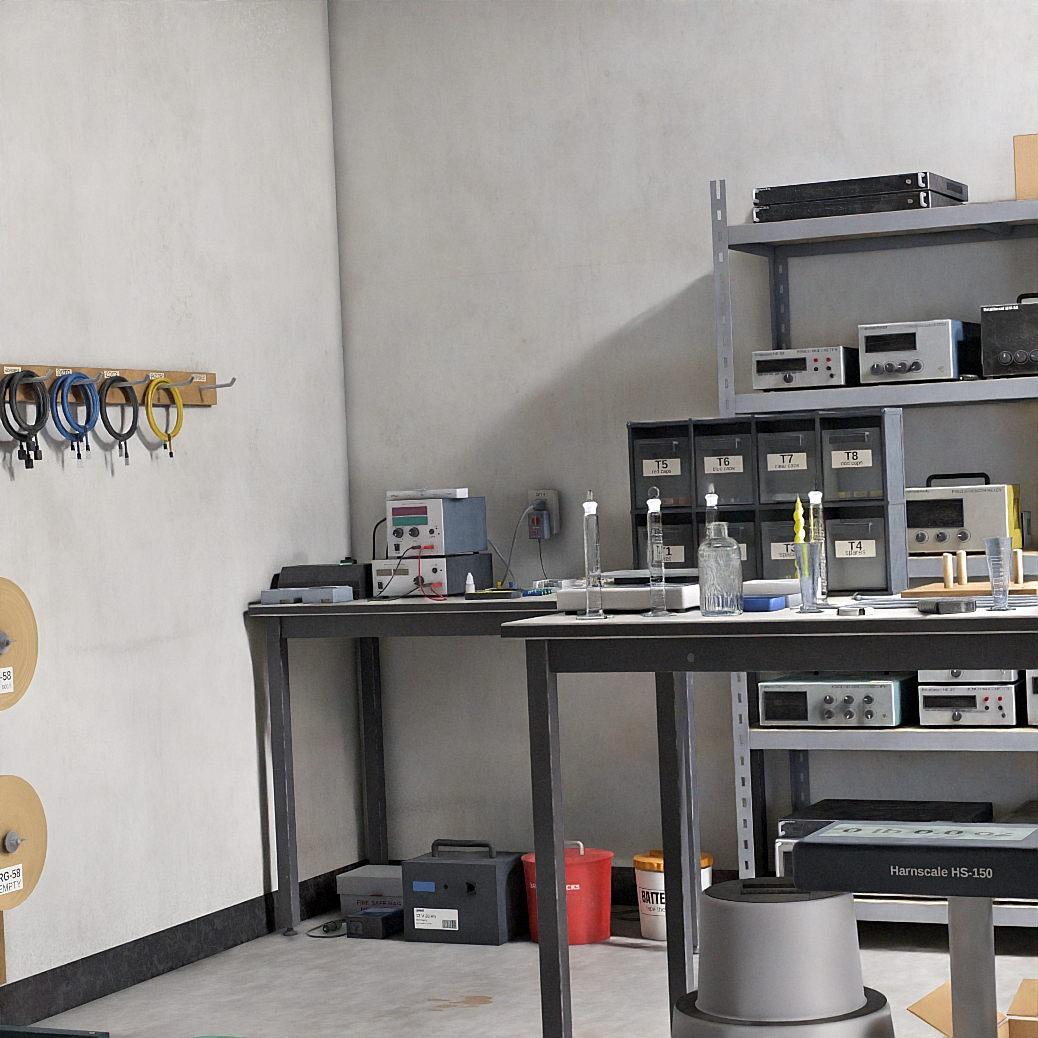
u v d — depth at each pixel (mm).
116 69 5580
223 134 6012
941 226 5386
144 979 5550
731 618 3835
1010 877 1767
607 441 6235
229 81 6048
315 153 6448
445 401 6427
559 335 6282
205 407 5891
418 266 6448
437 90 6406
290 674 6231
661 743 4537
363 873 6255
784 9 5996
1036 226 5745
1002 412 5801
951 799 5886
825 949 4039
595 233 6230
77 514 5377
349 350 6544
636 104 6170
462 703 6437
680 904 4532
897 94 5883
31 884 4808
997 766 5836
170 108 5789
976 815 5644
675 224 6137
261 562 6114
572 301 6263
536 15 6279
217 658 5903
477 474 6395
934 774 5902
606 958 5577
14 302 5187
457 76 6380
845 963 4066
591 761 6285
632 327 6195
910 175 5461
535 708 3987
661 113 6142
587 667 3957
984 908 1852
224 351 5982
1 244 5151
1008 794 5827
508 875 5845
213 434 5921
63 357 5347
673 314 6147
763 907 4031
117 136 5575
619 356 6213
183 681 5757
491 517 6382
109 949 5432
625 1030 4846
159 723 5655
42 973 5195
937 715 5464
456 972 5492
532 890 5789
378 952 5768
